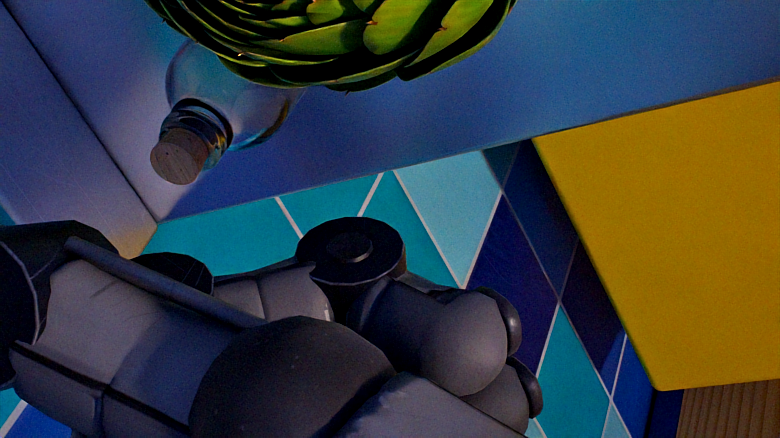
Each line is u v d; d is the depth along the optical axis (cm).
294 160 47.3
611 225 80.5
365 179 70.8
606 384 96.1
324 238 15.9
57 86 48.3
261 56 27.3
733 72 39.0
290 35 26.3
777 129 72.1
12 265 12.1
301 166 47.4
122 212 50.1
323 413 10.9
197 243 56.9
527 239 88.4
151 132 48.8
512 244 86.1
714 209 77.1
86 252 12.6
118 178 50.3
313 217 65.5
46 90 47.8
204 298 12.2
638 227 79.9
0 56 46.1
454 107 43.3
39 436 46.9
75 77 48.1
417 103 43.7
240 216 60.1
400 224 73.3
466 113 43.3
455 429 10.9
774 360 83.5
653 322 84.7
